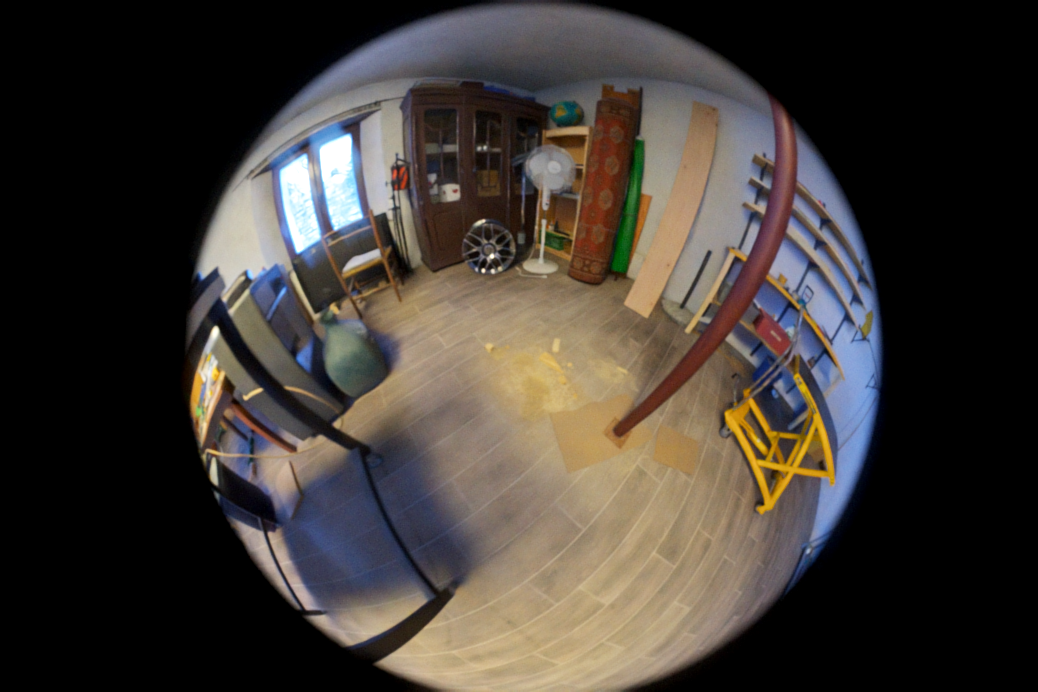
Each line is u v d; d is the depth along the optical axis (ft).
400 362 3.416
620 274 6.493
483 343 3.887
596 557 1.502
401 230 4.812
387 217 4.738
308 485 1.339
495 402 3.016
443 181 5.066
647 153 3.409
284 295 1.428
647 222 4.962
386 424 2.531
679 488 2.021
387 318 4.362
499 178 5.749
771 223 0.376
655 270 4.275
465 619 0.737
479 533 1.705
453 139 3.856
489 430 2.692
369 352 2.581
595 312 4.848
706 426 2.697
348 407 2.586
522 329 4.233
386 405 2.758
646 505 1.930
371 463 1.872
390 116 1.931
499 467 2.336
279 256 2.177
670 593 0.811
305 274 3.174
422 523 1.661
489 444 2.548
